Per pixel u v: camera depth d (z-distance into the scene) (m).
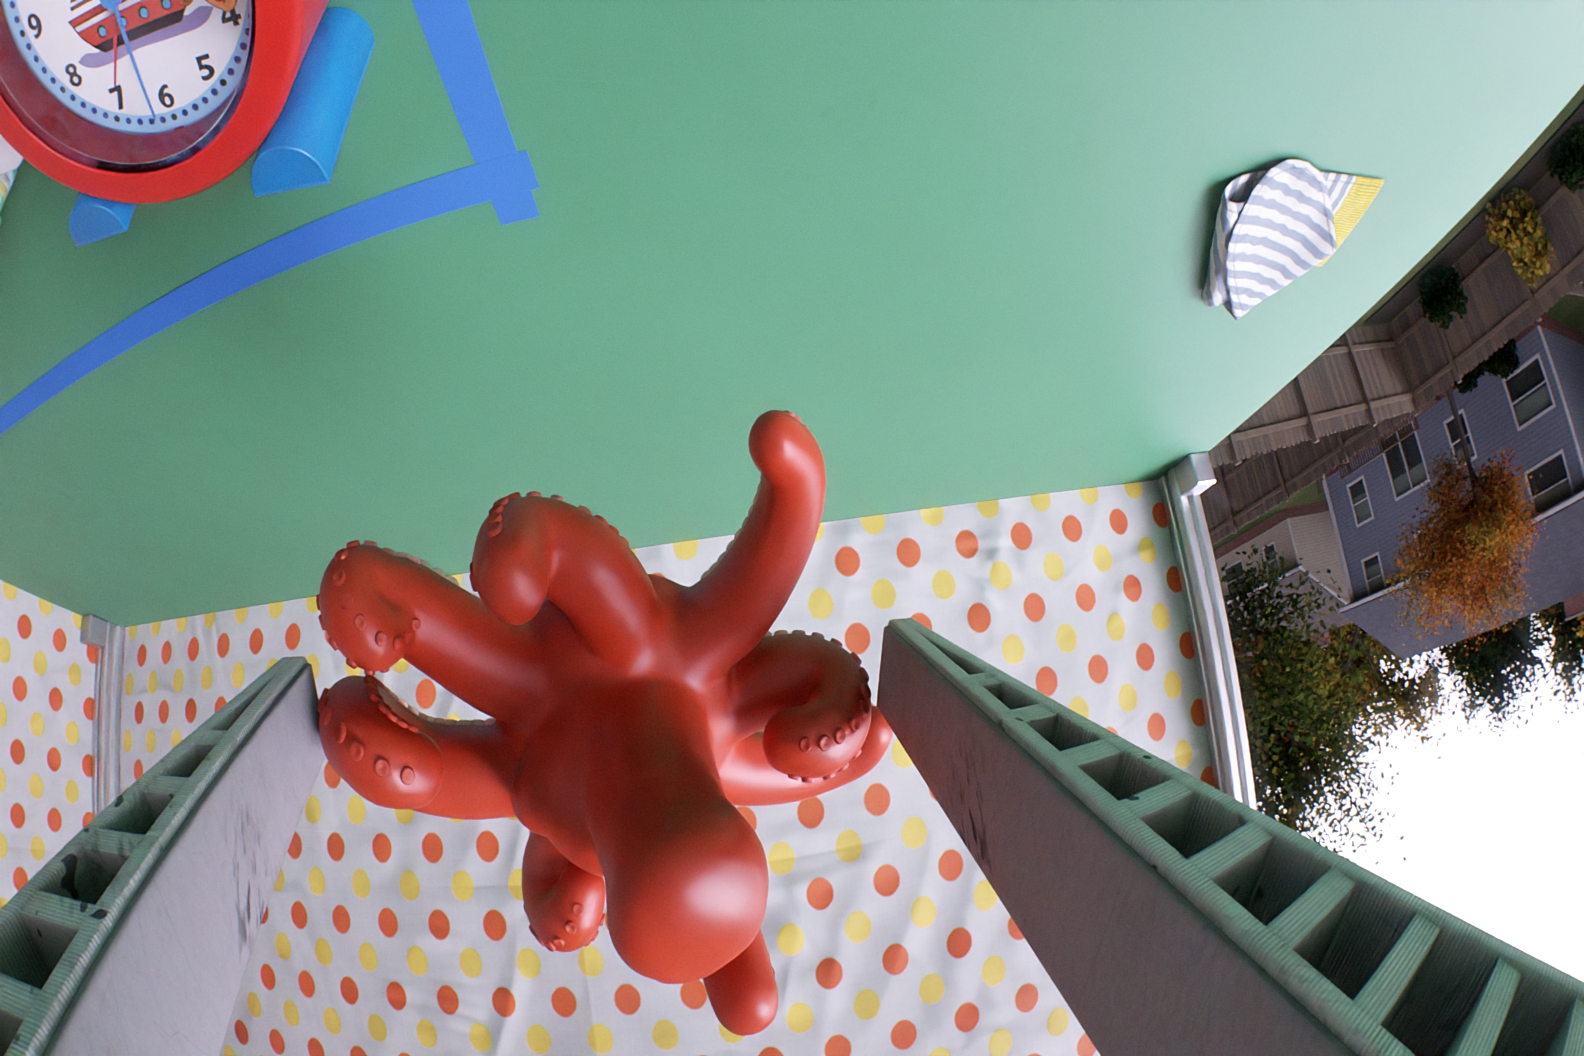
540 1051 0.432
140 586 0.395
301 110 0.108
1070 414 0.434
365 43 0.127
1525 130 0.153
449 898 0.457
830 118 0.199
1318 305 0.321
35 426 0.181
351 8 0.120
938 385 0.375
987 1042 0.457
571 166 0.197
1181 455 0.539
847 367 0.345
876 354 0.337
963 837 0.072
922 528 0.562
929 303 0.302
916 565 0.554
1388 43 0.146
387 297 0.225
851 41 0.173
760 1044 0.449
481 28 0.142
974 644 0.540
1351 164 0.210
